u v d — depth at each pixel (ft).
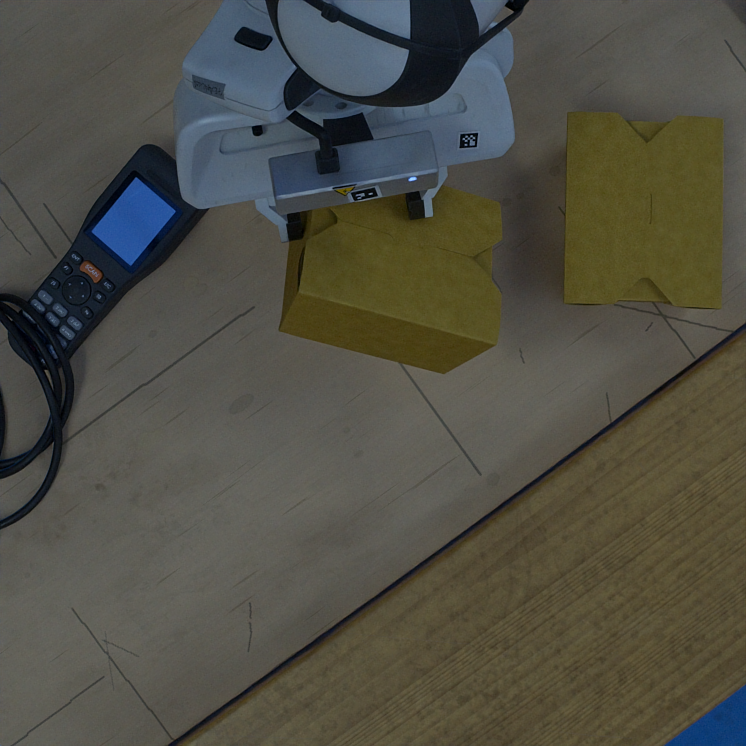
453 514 3.385
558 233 3.411
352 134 2.597
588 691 3.269
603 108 3.423
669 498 3.286
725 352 3.300
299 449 3.392
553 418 3.393
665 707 3.267
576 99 3.424
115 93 3.428
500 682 3.271
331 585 3.379
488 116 2.744
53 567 3.383
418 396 3.396
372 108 2.656
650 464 3.290
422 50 1.999
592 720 3.267
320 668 3.274
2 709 3.370
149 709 3.369
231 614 3.377
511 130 2.781
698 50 3.428
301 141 2.726
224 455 3.392
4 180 3.421
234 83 2.416
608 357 3.398
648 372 3.397
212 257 3.411
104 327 3.406
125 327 3.405
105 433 3.396
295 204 2.579
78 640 3.376
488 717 3.268
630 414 3.362
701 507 3.285
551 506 3.287
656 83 3.425
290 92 2.415
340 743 3.267
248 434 3.394
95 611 3.379
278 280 3.409
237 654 3.373
